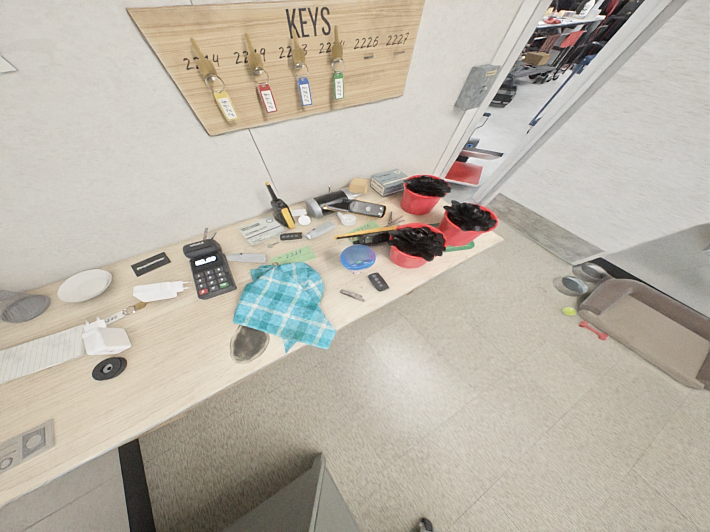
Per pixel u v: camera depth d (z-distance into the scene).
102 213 0.452
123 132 0.358
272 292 0.504
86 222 0.453
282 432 1.028
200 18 0.287
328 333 0.465
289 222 0.606
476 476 0.950
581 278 1.529
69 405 0.392
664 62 0.862
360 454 0.986
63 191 0.388
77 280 0.523
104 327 0.429
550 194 1.443
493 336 1.299
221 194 0.551
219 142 0.442
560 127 1.214
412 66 0.500
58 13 0.244
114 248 0.538
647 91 0.930
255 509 0.793
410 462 0.973
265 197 0.632
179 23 0.282
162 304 0.506
